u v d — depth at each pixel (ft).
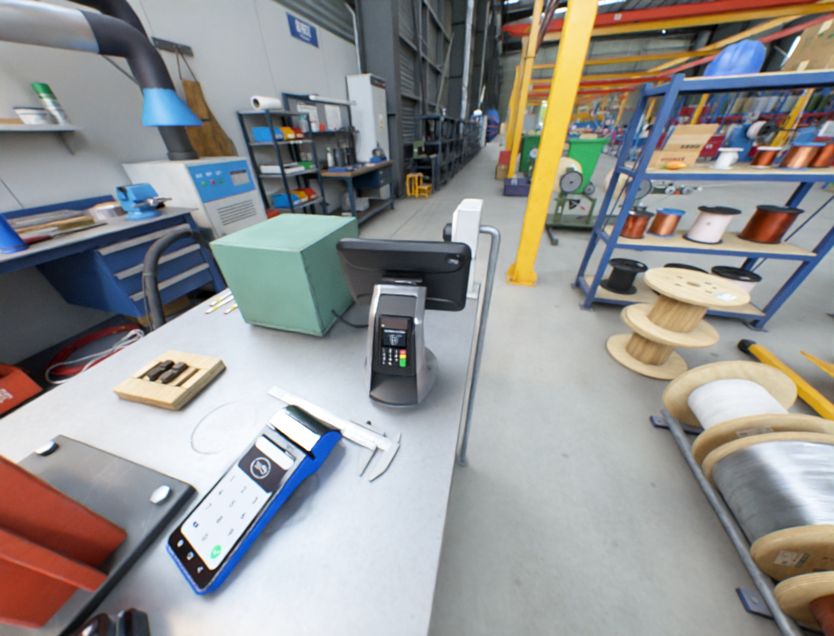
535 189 6.837
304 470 1.062
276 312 1.822
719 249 5.536
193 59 7.235
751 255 5.443
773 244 5.615
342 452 1.203
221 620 0.794
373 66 15.810
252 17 8.677
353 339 1.859
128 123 6.155
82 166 5.563
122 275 4.460
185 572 0.854
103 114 5.754
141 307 4.845
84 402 1.470
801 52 4.507
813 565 2.407
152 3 6.280
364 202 13.770
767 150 5.065
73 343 5.272
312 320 1.765
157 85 4.950
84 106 5.480
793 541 2.316
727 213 5.343
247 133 8.900
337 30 13.888
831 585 2.056
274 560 0.903
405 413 1.361
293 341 1.858
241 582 0.861
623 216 5.687
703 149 32.474
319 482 1.102
